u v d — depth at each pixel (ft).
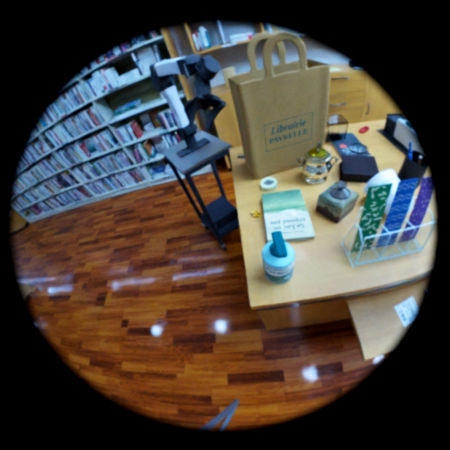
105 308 5.033
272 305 1.393
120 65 5.039
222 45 4.329
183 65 1.926
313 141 1.964
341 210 1.474
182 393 3.369
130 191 8.480
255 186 2.185
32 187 7.763
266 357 3.478
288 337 3.605
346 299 1.876
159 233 6.340
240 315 4.117
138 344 4.207
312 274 1.414
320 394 2.816
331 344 3.313
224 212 4.749
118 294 5.227
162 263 5.534
